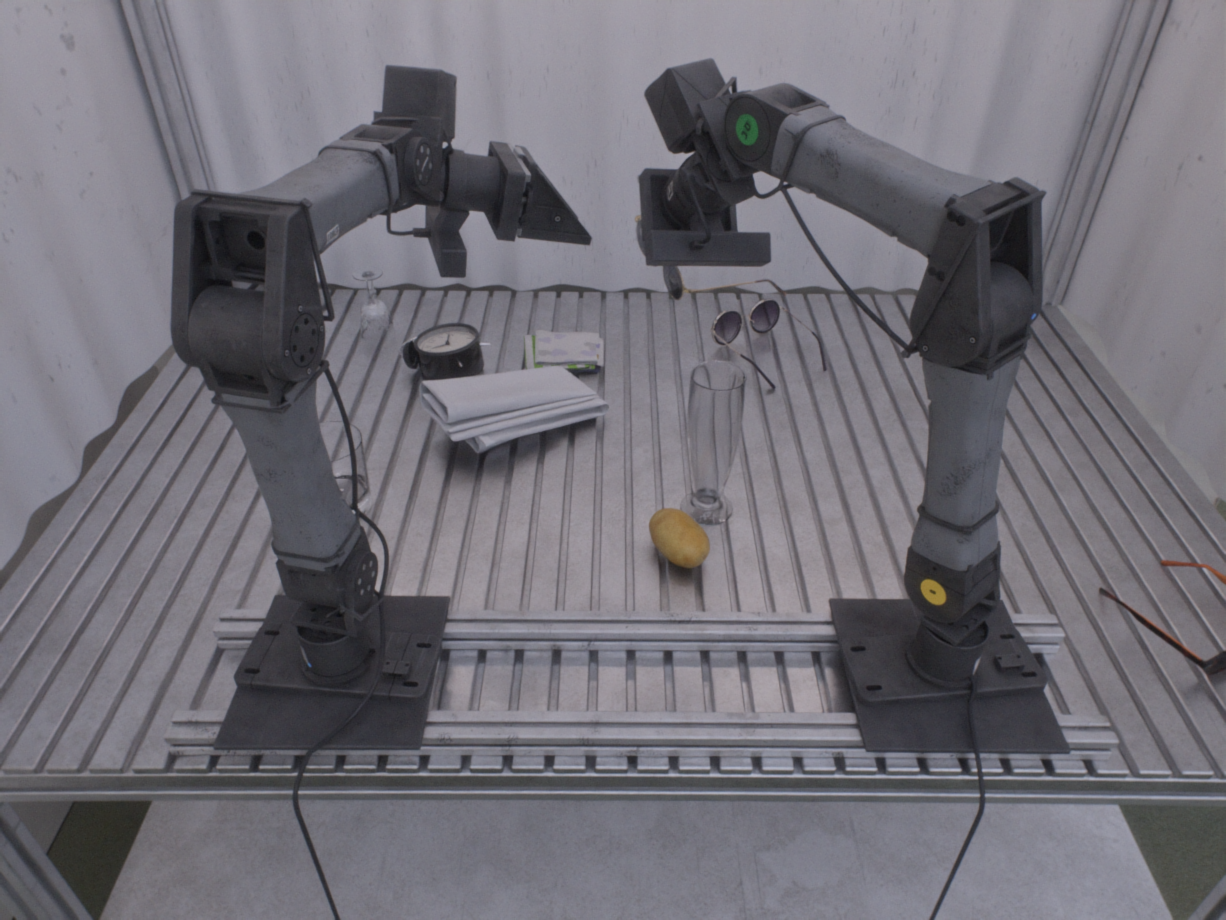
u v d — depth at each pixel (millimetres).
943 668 865
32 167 1120
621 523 1123
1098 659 966
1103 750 864
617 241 1543
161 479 1180
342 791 899
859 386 1392
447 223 938
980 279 656
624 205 1509
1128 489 1187
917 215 690
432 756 864
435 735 846
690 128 836
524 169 906
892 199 704
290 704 865
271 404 673
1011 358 718
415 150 809
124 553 1076
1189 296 1247
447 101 883
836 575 1059
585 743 852
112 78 1283
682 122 842
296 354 656
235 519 1121
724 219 970
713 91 847
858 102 1419
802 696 923
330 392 1342
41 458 1120
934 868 1286
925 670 881
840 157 727
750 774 863
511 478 1208
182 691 920
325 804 1352
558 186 1506
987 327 675
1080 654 971
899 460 1229
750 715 868
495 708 907
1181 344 1269
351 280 1588
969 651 846
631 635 951
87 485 1169
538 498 1177
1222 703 925
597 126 1430
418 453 1229
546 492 1168
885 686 877
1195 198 1222
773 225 1523
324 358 1437
